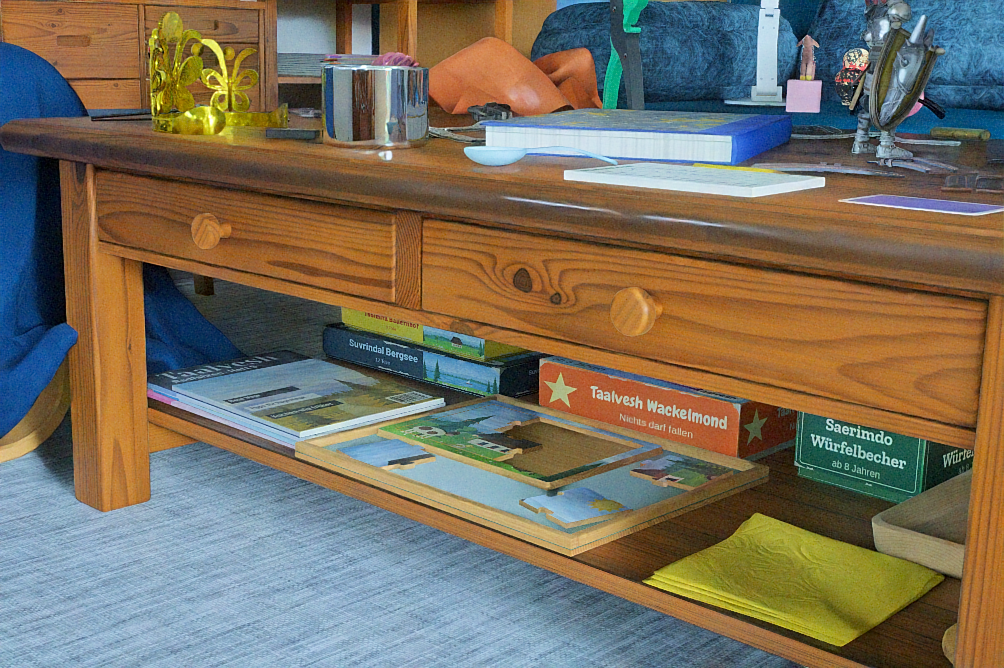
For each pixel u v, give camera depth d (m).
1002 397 0.783
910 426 0.835
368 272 1.171
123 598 1.316
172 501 1.594
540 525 1.164
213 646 1.216
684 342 0.945
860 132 1.245
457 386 1.661
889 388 0.840
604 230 0.904
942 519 1.221
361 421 1.467
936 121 1.950
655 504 1.224
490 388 1.622
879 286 0.840
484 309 1.079
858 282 0.853
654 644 1.239
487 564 1.421
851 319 0.852
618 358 0.990
